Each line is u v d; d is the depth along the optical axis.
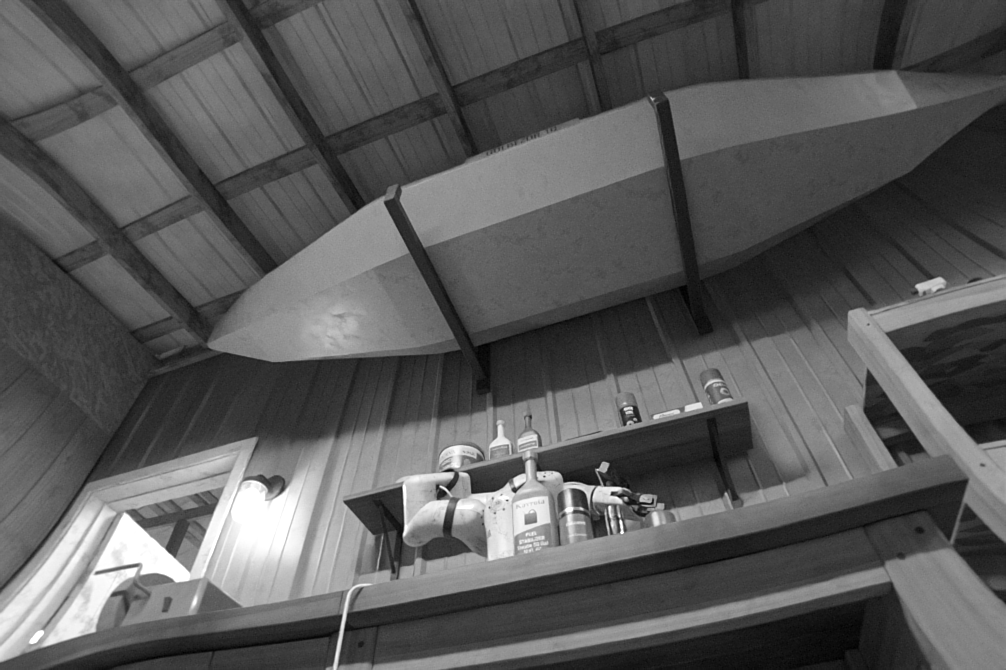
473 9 2.233
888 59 2.292
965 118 1.715
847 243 2.093
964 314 1.158
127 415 3.109
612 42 2.319
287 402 2.620
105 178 2.639
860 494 0.752
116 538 2.615
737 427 1.522
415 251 1.825
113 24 2.163
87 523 2.537
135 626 1.030
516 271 1.922
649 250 1.879
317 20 2.219
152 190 2.706
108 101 2.335
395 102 2.489
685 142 1.684
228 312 2.269
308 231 2.943
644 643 0.784
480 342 2.249
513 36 2.331
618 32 2.290
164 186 2.712
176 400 3.003
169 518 5.574
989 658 0.624
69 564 2.396
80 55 2.079
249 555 1.952
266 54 2.193
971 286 1.189
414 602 0.878
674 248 1.875
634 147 1.715
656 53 2.395
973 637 0.637
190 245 2.957
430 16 2.242
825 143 1.676
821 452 1.509
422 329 2.074
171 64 2.250
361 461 2.134
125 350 3.206
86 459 2.760
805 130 1.648
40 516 2.468
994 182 2.039
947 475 0.724
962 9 2.346
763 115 1.658
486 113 2.563
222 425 2.652
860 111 1.638
